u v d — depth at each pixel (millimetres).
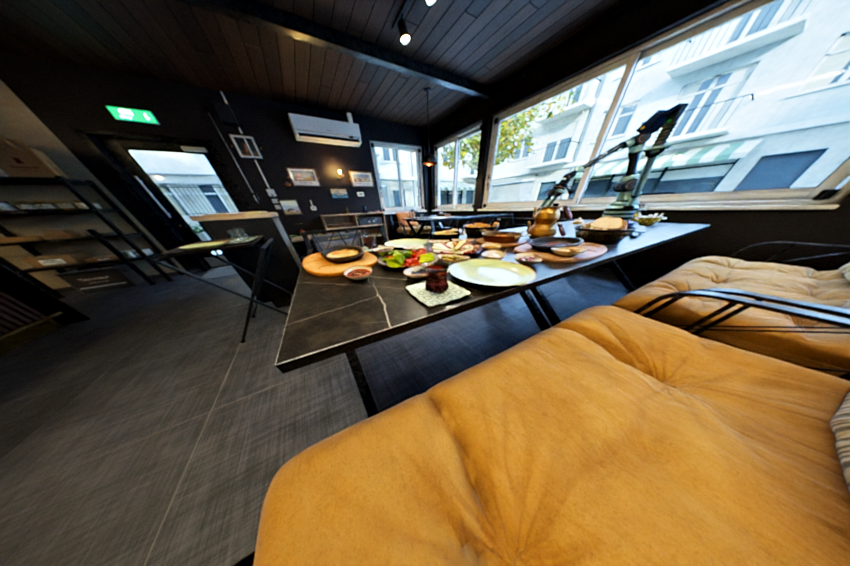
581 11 1378
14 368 1052
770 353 563
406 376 885
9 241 1721
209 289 2049
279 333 1245
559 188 1004
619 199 1014
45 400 852
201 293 1953
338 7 1271
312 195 2954
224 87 2012
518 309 1389
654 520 232
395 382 858
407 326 337
